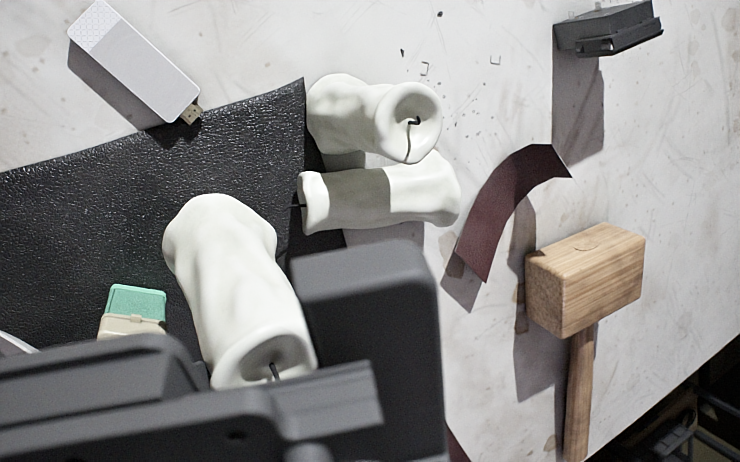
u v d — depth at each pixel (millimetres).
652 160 508
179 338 349
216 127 325
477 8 381
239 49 319
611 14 358
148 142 308
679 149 524
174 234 232
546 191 455
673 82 495
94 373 59
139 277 327
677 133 516
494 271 452
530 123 428
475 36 386
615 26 362
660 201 530
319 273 70
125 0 284
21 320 301
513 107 417
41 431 51
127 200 312
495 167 424
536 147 404
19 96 273
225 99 323
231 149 332
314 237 372
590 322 443
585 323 440
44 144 285
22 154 281
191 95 302
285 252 366
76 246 305
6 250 289
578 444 537
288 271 370
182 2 297
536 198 452
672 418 2015
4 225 285
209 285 186
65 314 312
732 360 2403
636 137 489
